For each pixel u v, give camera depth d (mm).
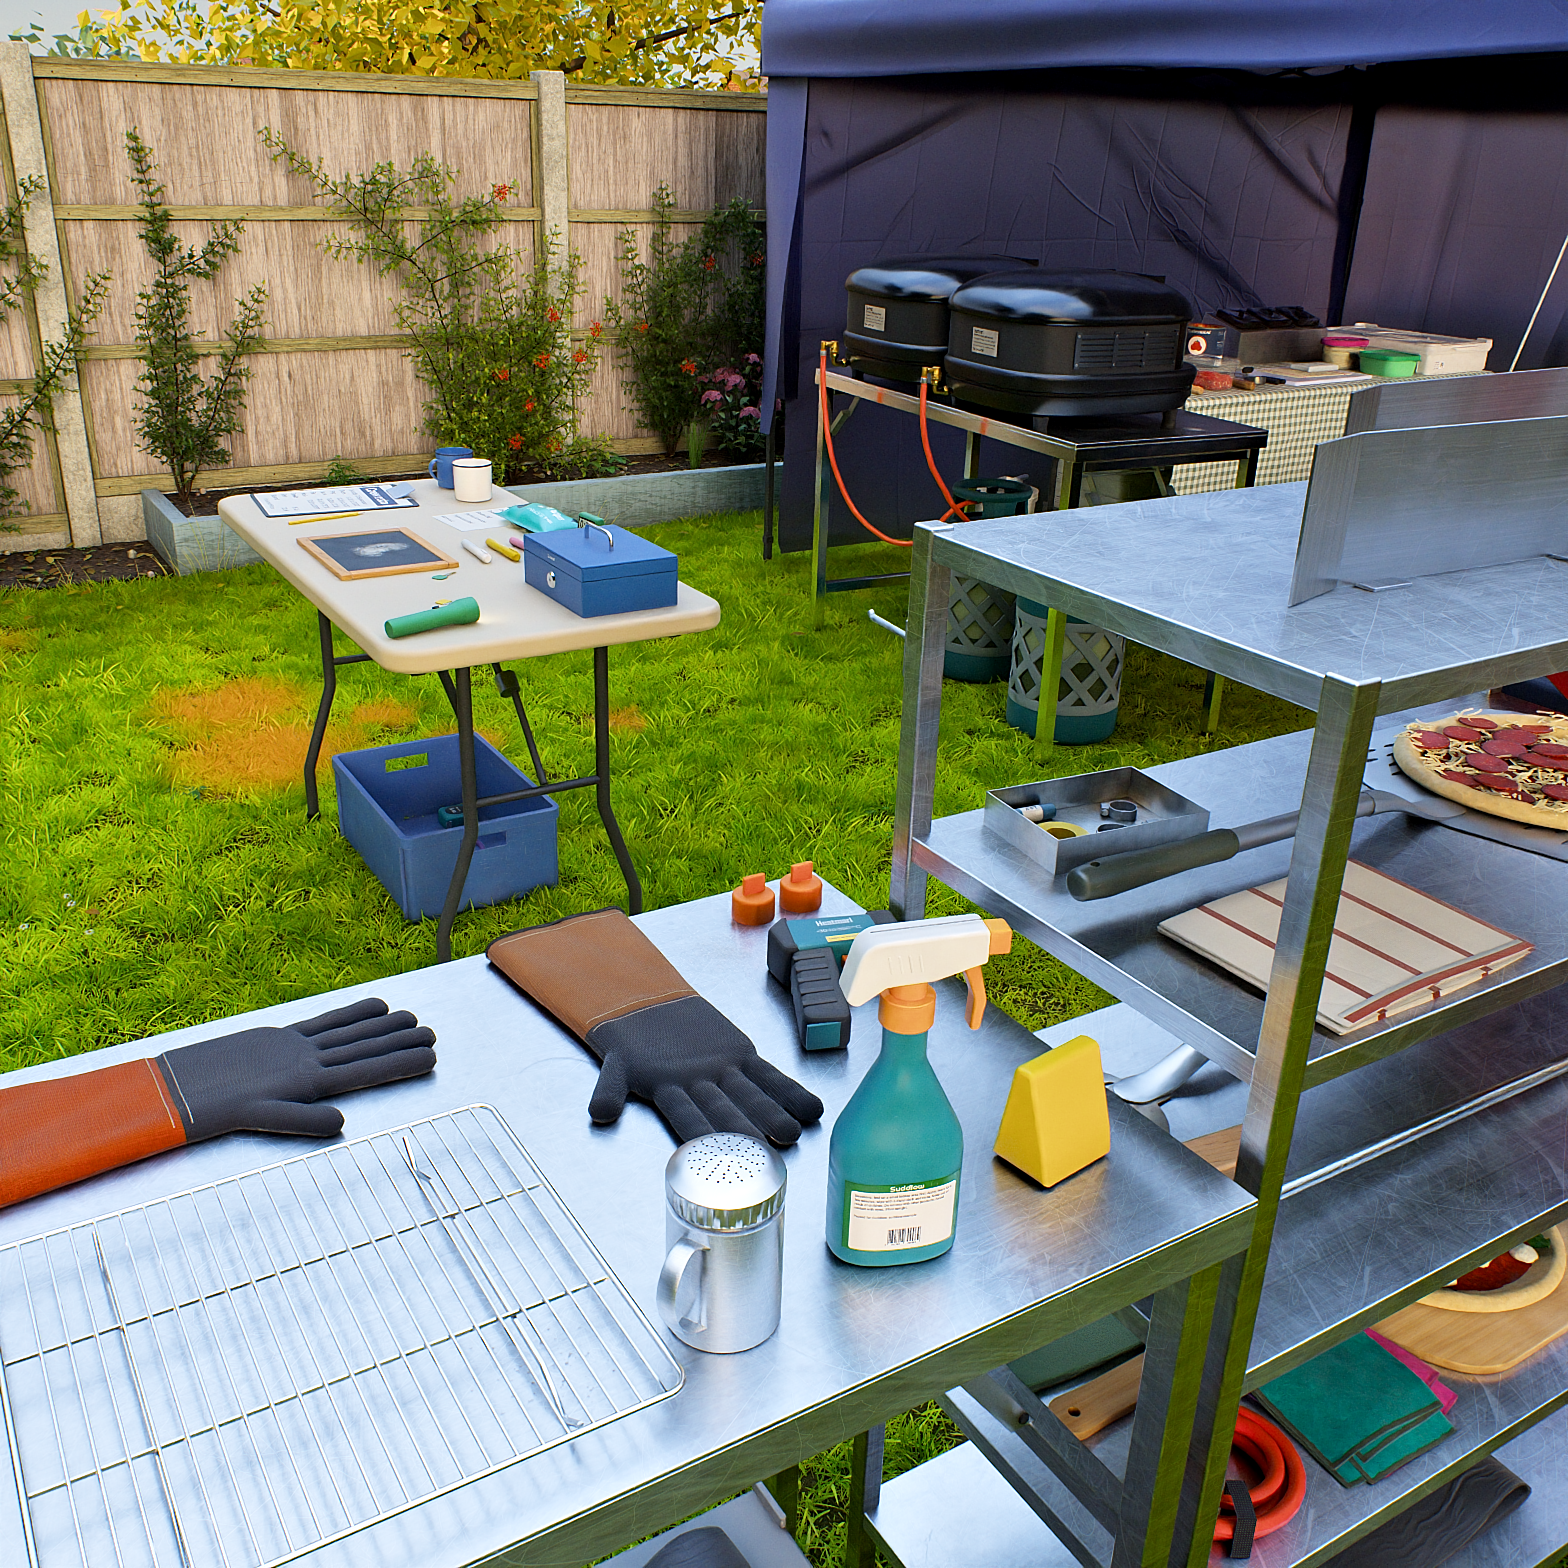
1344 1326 1159
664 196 6371
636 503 6090
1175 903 1205
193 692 4222
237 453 5829
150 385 5581
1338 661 924
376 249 5573
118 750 3792
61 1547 722
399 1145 1016
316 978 2814
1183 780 1443
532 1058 1117
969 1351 878
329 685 3357
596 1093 1049
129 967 2826
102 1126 994
